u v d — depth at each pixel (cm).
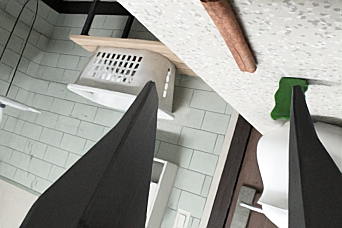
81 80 182.7
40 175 226.1
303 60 19.4
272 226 152.2
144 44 166.1
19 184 232.4
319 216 9.9
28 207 223.5
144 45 166.9
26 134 244.0
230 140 172.3
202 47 22.1
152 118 15.7
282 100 22.2
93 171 12.3
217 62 23.9
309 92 24.0
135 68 179.0
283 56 19.7
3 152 248.3
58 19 264.4
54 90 243.4
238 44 18.6
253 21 16.9
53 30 263.4
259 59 21.2
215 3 15.2
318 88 22.8
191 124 184.6
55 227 10.9
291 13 15.3
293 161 12.9
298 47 18.1
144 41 166.5
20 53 246.0
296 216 11.8
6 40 236.1
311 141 11.9
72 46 247.8
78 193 11.7
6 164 244.8
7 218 229.6
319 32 16.1
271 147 30.1
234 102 32.7
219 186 166.9
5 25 233.7
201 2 15.5
